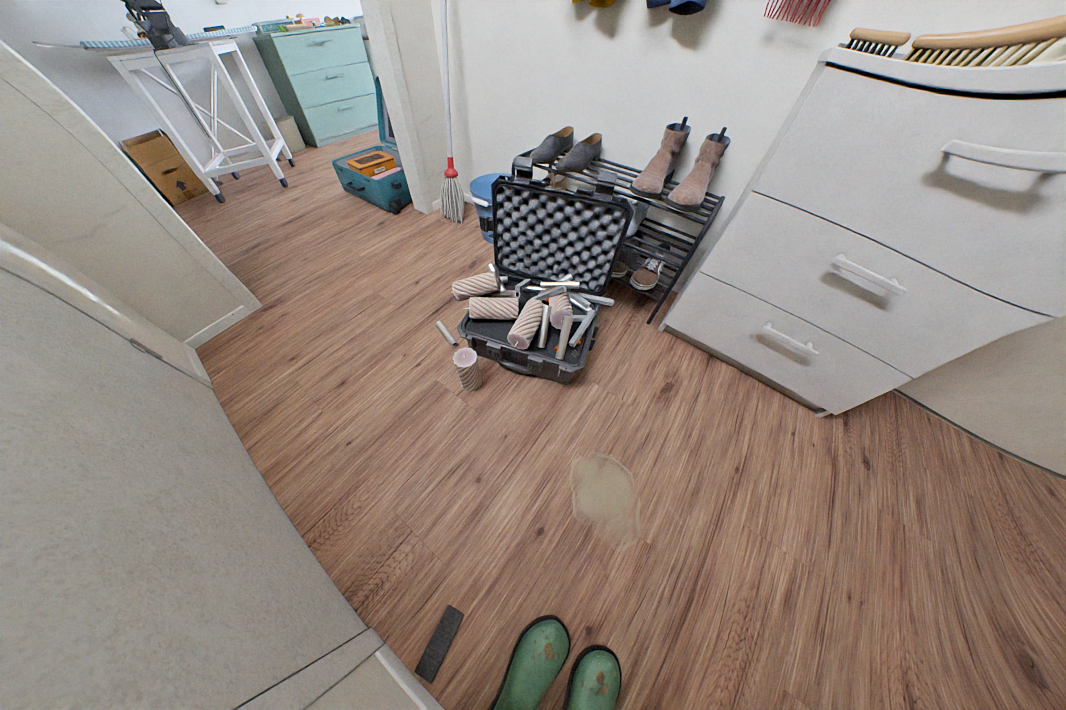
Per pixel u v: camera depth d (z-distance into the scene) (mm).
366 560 581
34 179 467
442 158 1369
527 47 857
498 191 760
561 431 775
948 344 465
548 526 635
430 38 995
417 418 788
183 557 317
